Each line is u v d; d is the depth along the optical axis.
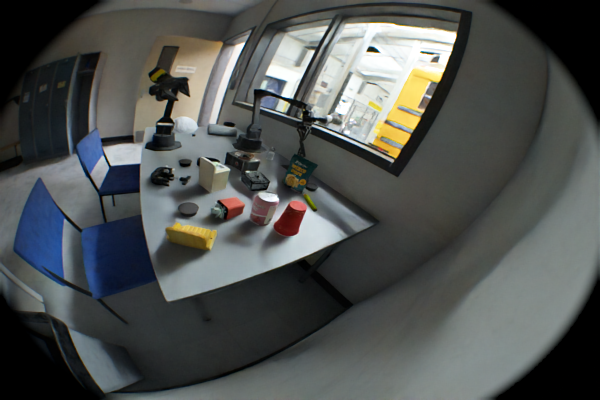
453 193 0.542
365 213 0.797
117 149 1.900
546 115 0.142
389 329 0.275
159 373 0.309
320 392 0.125
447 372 0.053
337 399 0.089
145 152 0.717
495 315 0.083
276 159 1.075
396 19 0.459
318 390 0.134
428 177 0.605
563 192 0.074
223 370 0.473
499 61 0.200
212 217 0.506
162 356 0.419
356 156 0.822
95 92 1.178
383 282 0.812
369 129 6.559
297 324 0.854
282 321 0.852
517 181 0.289
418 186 0.642
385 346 0.205
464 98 0.406
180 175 0.641
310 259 1.192
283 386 0.188
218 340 0.635
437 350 0.104
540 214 0.123
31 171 0.713
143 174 0.568
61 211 0.348
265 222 0.519
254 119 1.009
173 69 1.699
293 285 1.113
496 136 0.368
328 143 0.921
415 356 0.121
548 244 0.075
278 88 6.070
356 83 11.802
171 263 0.333
